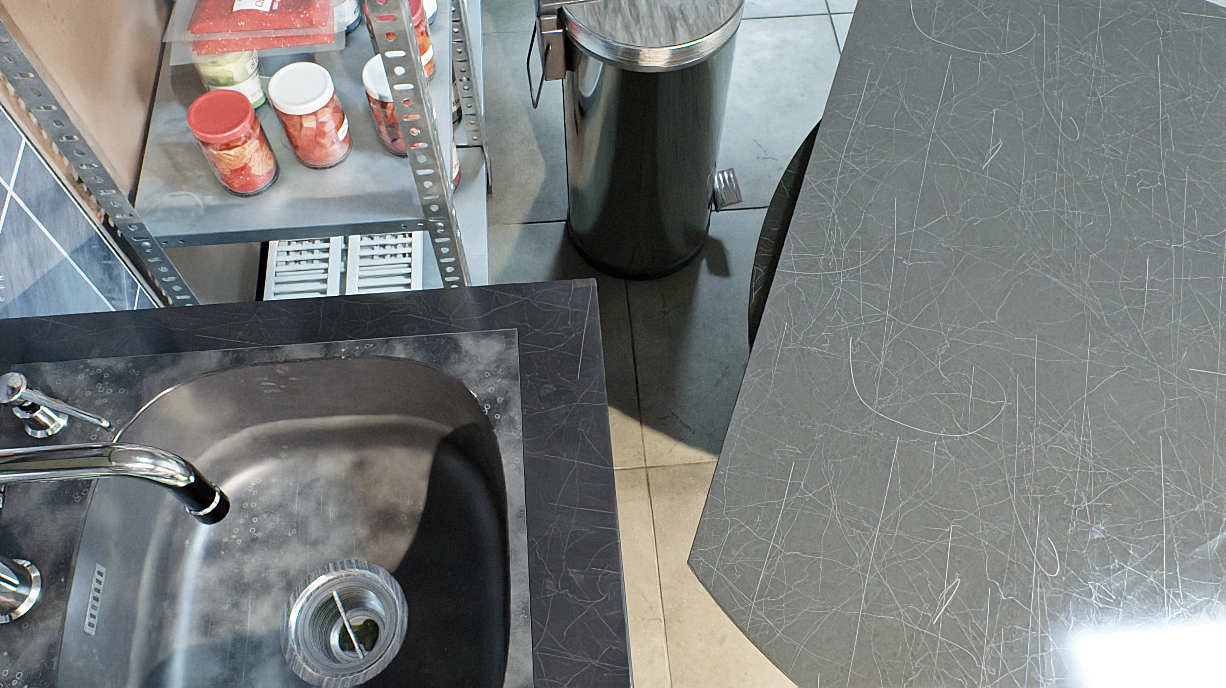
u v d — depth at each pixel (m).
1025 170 1.260
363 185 1.342
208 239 1.314
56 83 1.182
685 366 1.964
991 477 1.051
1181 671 0.952
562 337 0.984
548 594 0.856
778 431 1.076
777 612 0.978
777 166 2.220
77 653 0.857
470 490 1.108
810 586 0.991
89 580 0.889
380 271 1.887
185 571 1.054
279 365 0.974
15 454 0.619
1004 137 1.287
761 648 0.961
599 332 0.988
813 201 1.233
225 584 1.060
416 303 1.003
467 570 1.069
